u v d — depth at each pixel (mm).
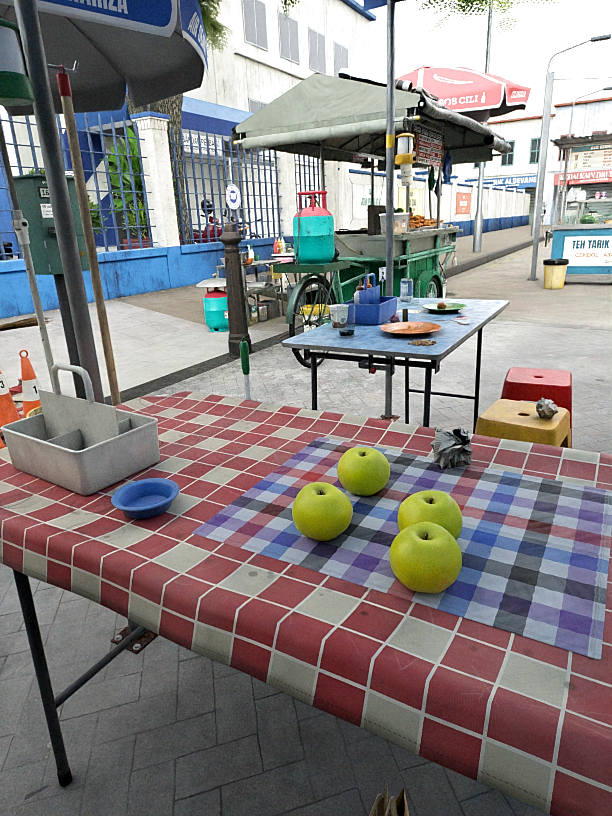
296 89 4063
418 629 571
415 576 599
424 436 1056
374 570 671
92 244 1297
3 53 1041
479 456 971
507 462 944
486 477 895
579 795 424
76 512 842
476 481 883
